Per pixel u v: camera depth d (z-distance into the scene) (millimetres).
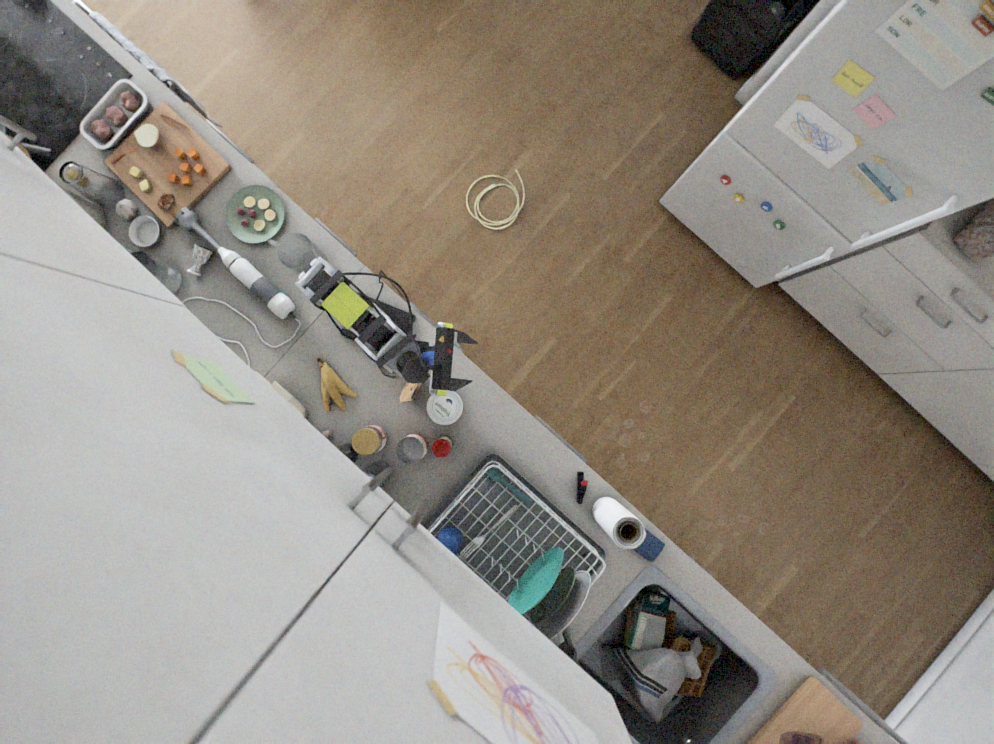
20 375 392
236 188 1437
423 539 805
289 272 1429
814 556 2293
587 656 1581
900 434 2310
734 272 2335
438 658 519
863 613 2284
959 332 1676
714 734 1393
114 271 751
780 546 2294
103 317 592
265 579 417
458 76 2366
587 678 829
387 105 2361
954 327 1675
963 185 1220
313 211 2345
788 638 2281
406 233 2341
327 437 1389
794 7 2023
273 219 1421
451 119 2359
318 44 2371
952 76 1045
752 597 2287
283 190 2348
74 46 1448
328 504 641
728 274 2335
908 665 2276
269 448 647
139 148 1421
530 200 2346
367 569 572
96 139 1431
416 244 2340
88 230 815
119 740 231
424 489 1409
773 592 2287
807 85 1314
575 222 2343
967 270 1440
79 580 285
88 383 456
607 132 2357
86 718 228
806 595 2287
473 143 2355
